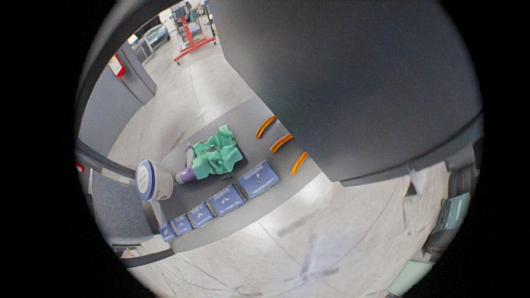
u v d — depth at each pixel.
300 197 0.607
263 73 0.194
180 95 0.990
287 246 0.463
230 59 0.326
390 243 0.339
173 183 0.453
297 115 0.180
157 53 2.246
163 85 1.126
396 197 0.531
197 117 0.852
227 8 0.141
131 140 0.717
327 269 0.350
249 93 0.959
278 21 0.091
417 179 0.051
